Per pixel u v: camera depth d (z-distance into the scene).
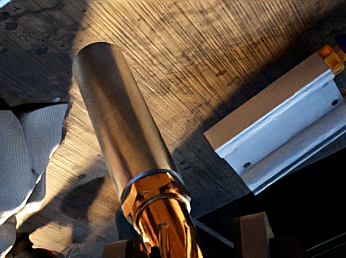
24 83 0.374
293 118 0.433
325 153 0.572
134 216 0.177
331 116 0.443
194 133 0.476
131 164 0.183
